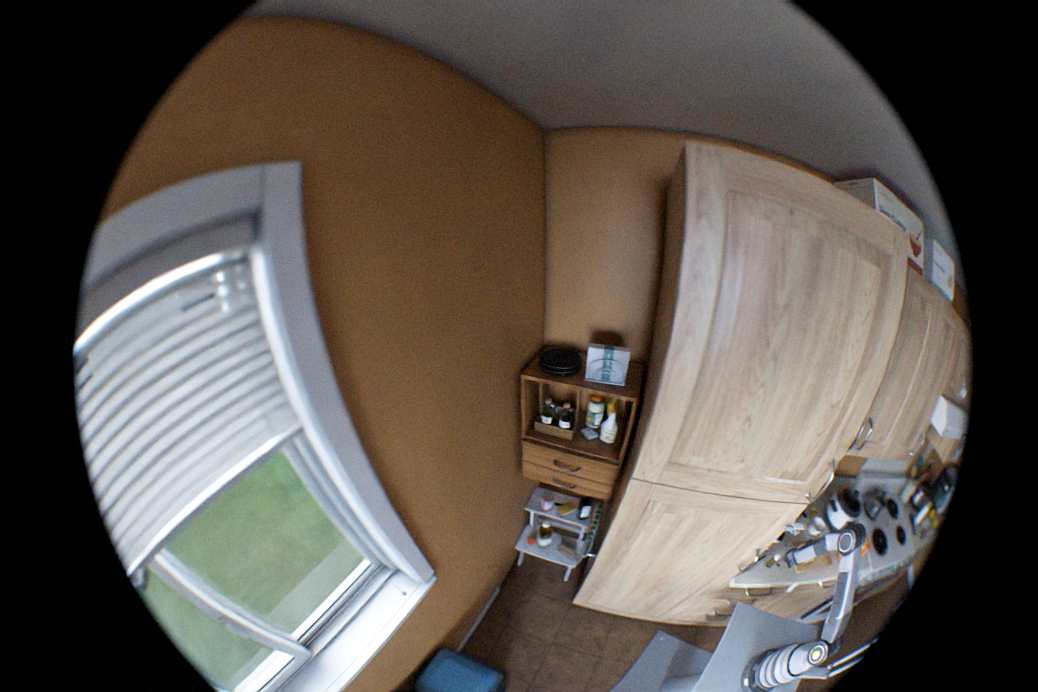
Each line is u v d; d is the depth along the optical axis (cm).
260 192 18.5
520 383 110.8
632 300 103.1
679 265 43.1
